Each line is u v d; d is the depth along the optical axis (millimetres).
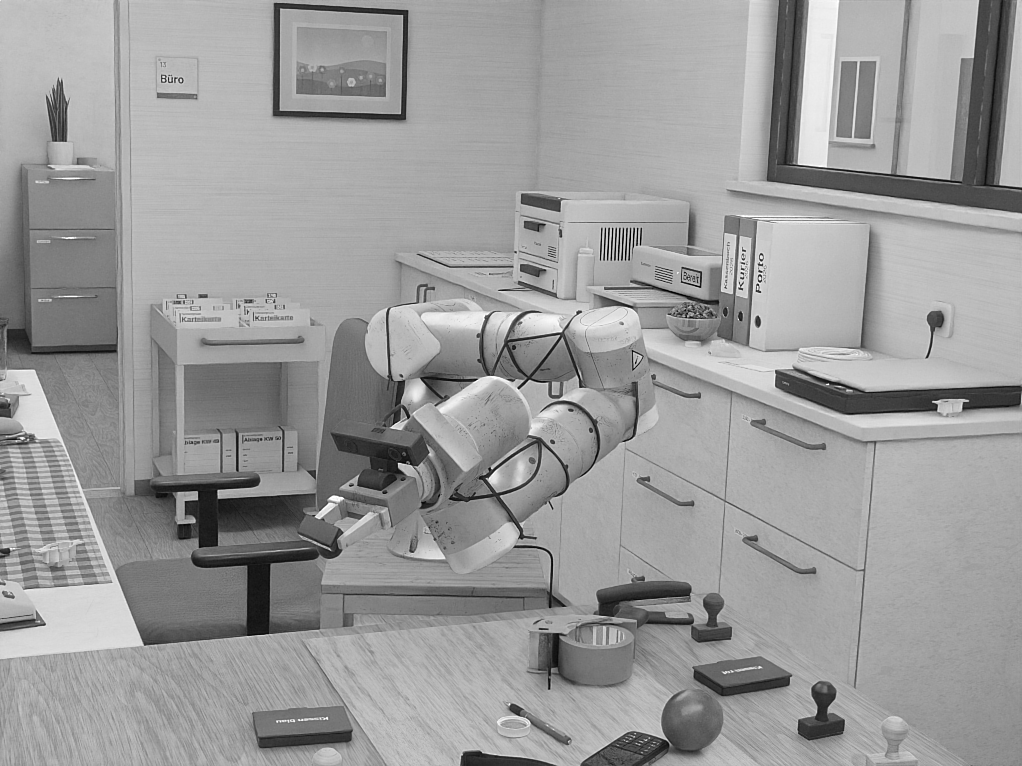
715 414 3521
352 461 3190
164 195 5472
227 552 2903
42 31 8678
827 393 3089
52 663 2021
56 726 1824
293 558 2939
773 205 4304
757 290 3799
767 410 3302
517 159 5925
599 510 4156
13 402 3520
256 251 5630
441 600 2412
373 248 5787
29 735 1797
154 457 5585
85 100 8833
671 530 3753
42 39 8687
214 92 5465
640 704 1951
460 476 1786
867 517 2988
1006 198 3520
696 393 3587
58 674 1984
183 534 5110
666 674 2061
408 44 5684
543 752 1797
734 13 4470
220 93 5473
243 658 2063
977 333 3487
